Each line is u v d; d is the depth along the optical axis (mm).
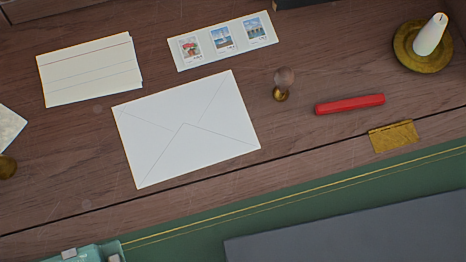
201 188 797
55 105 830
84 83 839
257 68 849
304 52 857
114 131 820
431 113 830
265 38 861
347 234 754
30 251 771
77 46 856
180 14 874
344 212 788
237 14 874
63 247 773
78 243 774
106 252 698
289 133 820
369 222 759
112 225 781
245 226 782
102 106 831
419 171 805
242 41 861
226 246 749
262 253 746
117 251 698
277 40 861
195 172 803
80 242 775
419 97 837
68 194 793
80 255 650
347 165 807
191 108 829
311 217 786
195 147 812
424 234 755
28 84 840
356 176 802
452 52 848
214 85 839
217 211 787
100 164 806
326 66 850
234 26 868
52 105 829
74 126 822
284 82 774
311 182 800
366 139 818
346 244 750
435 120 827
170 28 867
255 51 857
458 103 835
